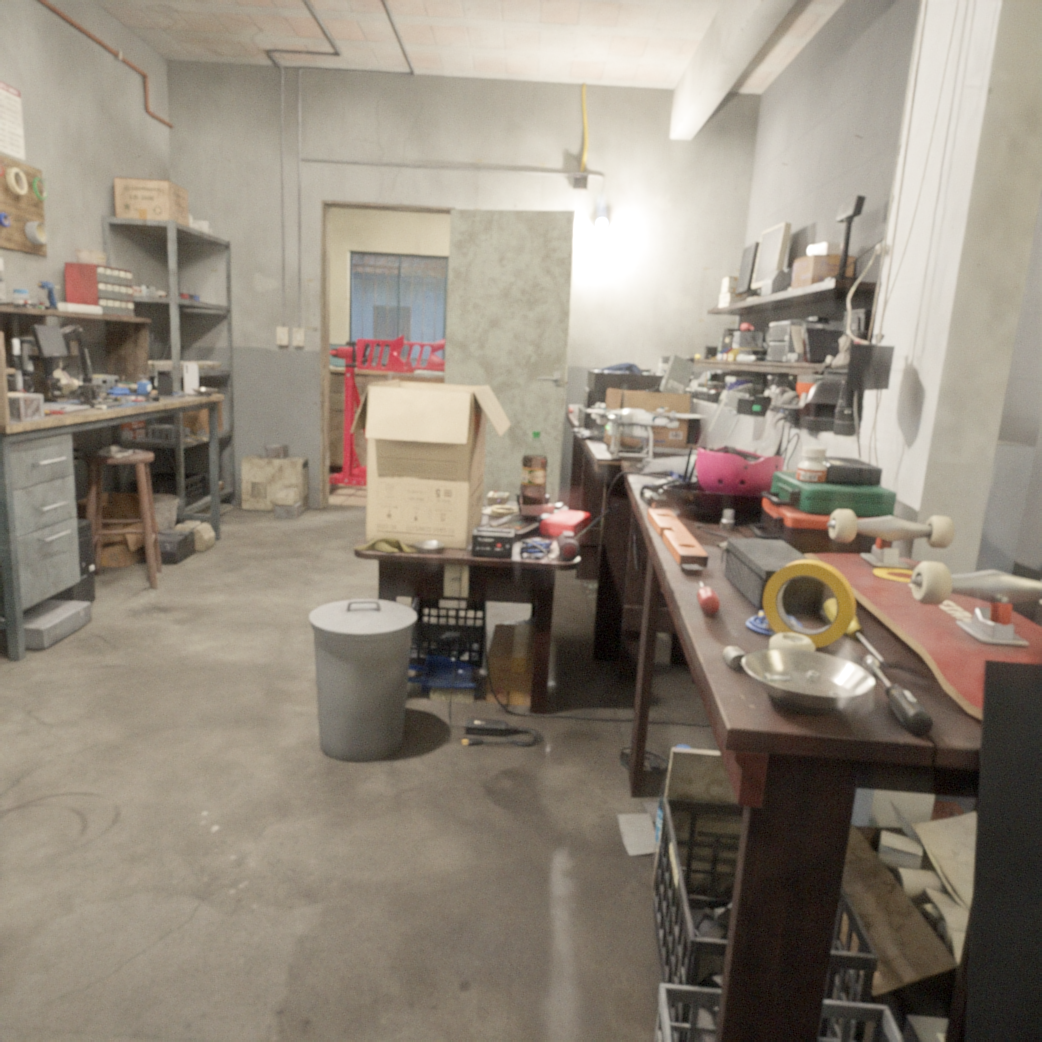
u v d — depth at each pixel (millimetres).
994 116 1573
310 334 5638
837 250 3592
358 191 5440
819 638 1086
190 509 5065
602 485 4314
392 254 8821
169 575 4076
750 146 5361
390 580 2636
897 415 1862
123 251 4866
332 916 1724
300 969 1574
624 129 5346
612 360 5658
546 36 4541
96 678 2829
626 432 3024
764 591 1118
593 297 5570
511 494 5661
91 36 4343
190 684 2824
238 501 5889
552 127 5347
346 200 5453
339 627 2269
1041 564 2202
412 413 2531
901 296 1875
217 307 5317
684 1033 1364
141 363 4626
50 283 3924
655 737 2623
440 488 2604
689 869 1777
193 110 5344
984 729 826
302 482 5676
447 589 2609
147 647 3132
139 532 3795
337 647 2274
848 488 1643
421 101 5321
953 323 1655
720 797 1742
